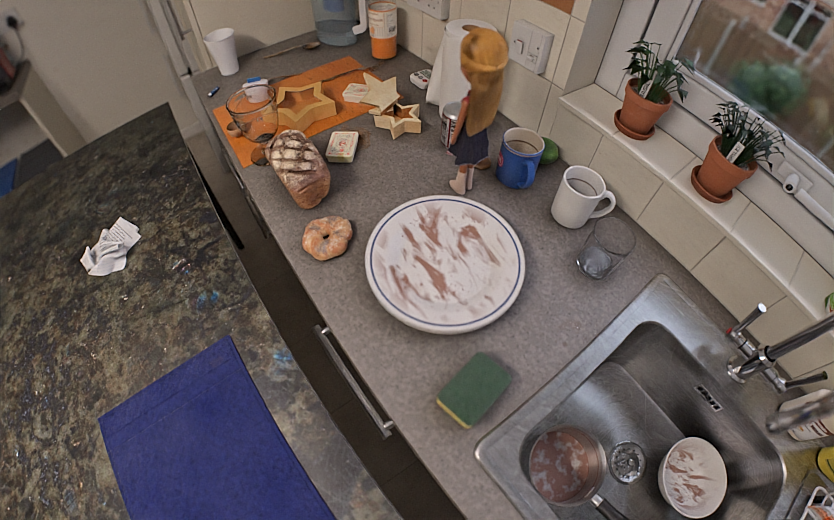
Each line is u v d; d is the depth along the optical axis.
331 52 1.064
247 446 0.540
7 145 1.443
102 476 0.486
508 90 0.837
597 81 0.746
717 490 0.527
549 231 0.696
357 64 1.016
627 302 0.615
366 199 0.728
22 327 0.622
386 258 0.622
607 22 0.617
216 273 0.720
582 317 0.599
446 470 0.470
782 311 0.506
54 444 0.502
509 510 0.440
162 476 0.498
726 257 0.569
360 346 0.567
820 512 0.333
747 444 0.506
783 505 0.406
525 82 0.780
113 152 0.938
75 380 0.573
